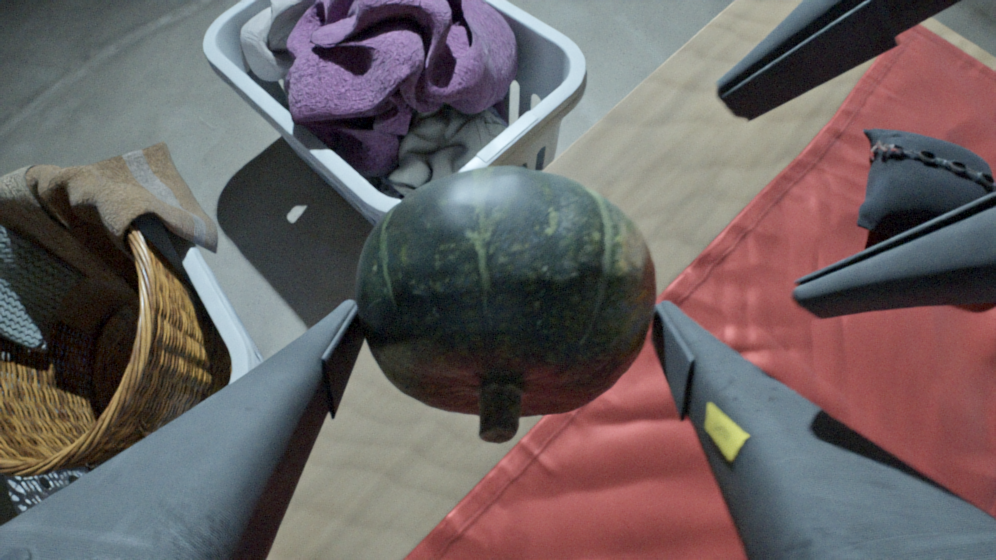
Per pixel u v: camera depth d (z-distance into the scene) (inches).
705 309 11.11
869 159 12.38
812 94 13.29
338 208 52.90
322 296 49.25
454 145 40.77
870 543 2.53
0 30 70.86
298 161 55.58
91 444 27.05
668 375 5.04
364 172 40.71
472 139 39.63
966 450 9.62
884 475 2.97
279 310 48.99
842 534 2.63
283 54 44.23
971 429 9.77
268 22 41.99
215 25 42.74
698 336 4.77
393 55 33.10
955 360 10.34
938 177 10.54
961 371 10.24
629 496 9.86
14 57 67.67
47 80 64.73
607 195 12.46
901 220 10.86
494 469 10.22
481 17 38.05
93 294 41.31
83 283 40.19
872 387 10.28
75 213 32.35
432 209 4.47
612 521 9.71
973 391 10.05
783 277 11.34
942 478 9.46
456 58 37.23
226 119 58.77
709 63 13.88
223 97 60.19
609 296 4.49
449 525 9.85
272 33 42.04
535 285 4.25
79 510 2.73
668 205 12.25
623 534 9.60
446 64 36.00
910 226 10.82
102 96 62.28
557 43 39.00
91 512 2.73
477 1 38.37
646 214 12.20
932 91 13.12
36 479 32.06
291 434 3.86
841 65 3.77
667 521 9.63
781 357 10.58
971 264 2.62
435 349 4.48
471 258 4.28
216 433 3.46
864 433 9.89
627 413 10.47
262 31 41.84
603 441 10.29
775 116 13.07
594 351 4.57
